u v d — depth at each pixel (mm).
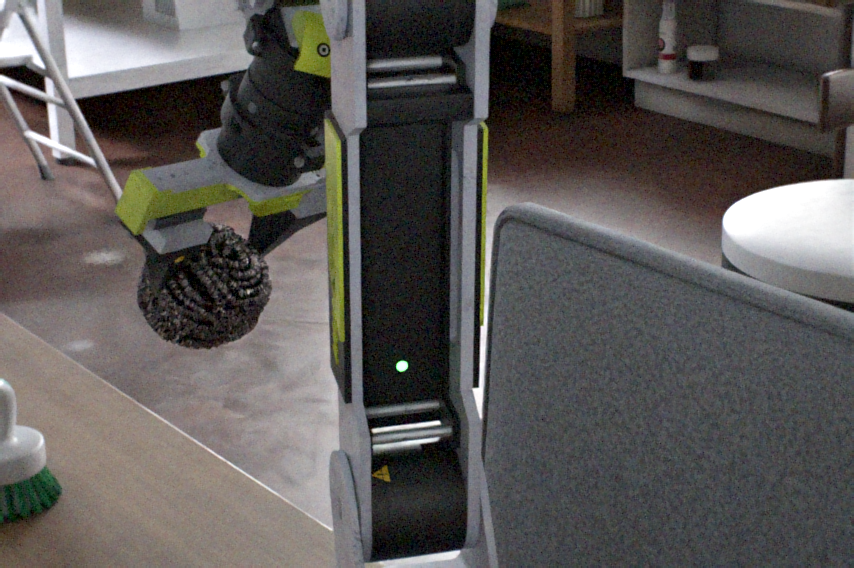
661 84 4975
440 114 735
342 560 852
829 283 1707
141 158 4712
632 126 4936
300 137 1020
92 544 1094
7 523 1123
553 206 4229
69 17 5400
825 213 1846
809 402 1016
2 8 3871
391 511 820
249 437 2997
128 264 3878
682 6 5150
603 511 1182
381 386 842
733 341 1062
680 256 1121
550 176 4474
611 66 5666
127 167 4630
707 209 4182
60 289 3730
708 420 1088
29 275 3820
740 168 4511
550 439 1211
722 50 5276
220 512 1132
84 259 3916
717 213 4151
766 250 1764
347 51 725
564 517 1214
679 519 1127
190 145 4831
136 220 1000
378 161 789
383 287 818
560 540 1222
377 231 804
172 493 1160
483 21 720
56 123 4616
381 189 795
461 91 736
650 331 1121
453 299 823
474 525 833
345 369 797
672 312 1104
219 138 1044
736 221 1851
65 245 4014
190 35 5101
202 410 3109
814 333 1021
